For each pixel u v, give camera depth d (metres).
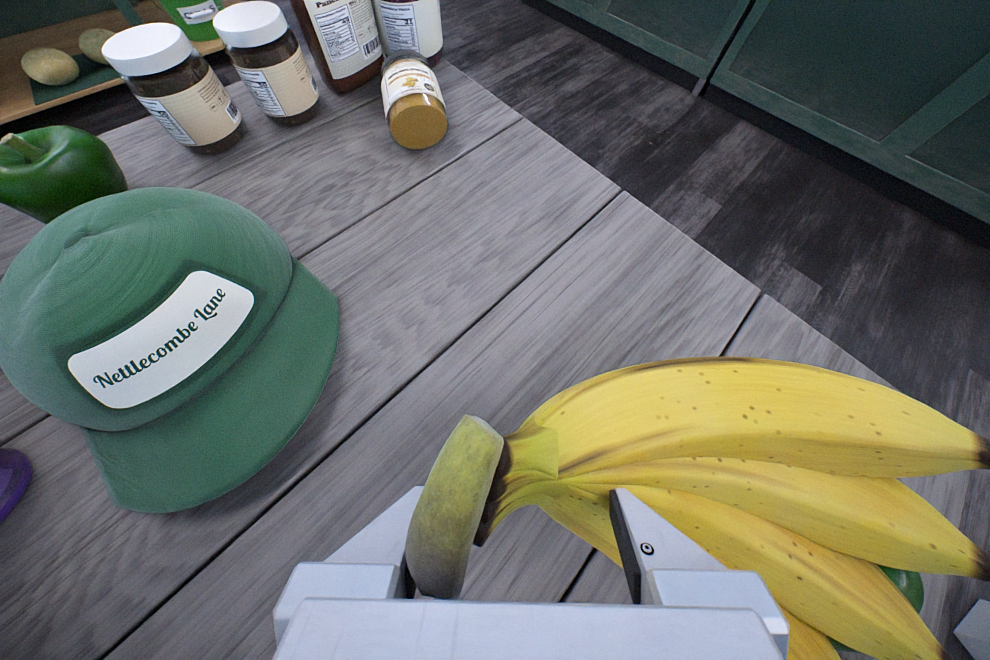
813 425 0.127
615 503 0.118
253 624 0.208
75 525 0.231
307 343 0.284
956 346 1.036
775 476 0.132
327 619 0.073
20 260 0.243
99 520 0.233
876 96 1.217
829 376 0.137
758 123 1.577
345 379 0.285
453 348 0.301
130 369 0.219
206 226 0.270
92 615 0.208
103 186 0.338
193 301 0.237
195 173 0.408
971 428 0.914
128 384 0.222
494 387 0.285
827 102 1.324
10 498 0.231
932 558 0.120
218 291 0.251
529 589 0.219
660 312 0.324
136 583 0.216
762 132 1.570
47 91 1.431
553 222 0.380
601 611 0.073
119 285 0.217
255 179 0.405
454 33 2.003
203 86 0.375
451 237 0.366
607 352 0.303
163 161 0.418
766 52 1.386
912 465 0.122
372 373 0.289
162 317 0.225
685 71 1.700
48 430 0.261
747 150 1.500
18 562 0.220
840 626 0.127
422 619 0.073
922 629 0.123
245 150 0.432
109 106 1.570
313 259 0.348
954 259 1.210
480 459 0.094
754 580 0.089
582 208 0.392
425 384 0.285
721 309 0.327
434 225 0.374
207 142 0.406
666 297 0.333
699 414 0.133
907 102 1.169
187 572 0.220
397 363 0.293
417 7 0.458
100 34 1.460
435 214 0.383
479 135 0.457
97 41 1.451
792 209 1.320
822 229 1.270
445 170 0.420
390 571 0.093
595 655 0.067
